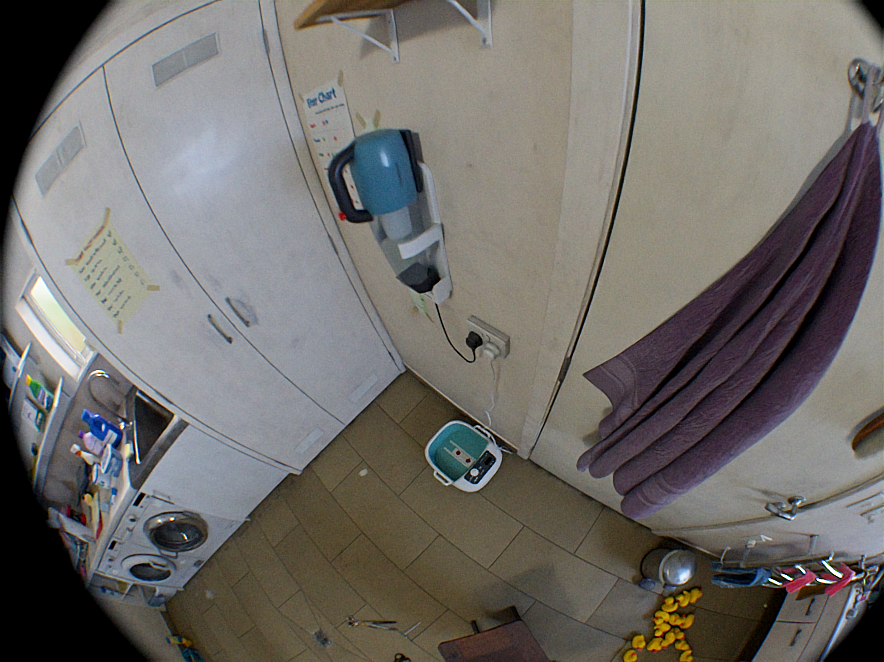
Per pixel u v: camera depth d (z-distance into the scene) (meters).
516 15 0.192
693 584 0.697
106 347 0.286
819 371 0.131
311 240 0.888
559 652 0.597
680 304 0.315
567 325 0.473
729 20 0.079
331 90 0.452
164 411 0.787
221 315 0.681
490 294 0.589
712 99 0.148
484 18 0.208
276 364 0.952
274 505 1.106
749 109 0.128
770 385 0.189
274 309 0.865
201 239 0.536
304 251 0.883
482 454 1.246
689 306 0.295
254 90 0.450
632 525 1.031
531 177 0.345
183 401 0.596
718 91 0.139
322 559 0.937
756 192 0.171
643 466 0.382
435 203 0.498
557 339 0.517
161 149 0.303
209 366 0.681
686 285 0.294
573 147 0.269
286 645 0.459
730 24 0.082
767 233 0.183
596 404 0.601
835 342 0.113
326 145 0.620
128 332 0.366
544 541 1.047
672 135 0.201
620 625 0.650
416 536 1.085
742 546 0.526
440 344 1.003
